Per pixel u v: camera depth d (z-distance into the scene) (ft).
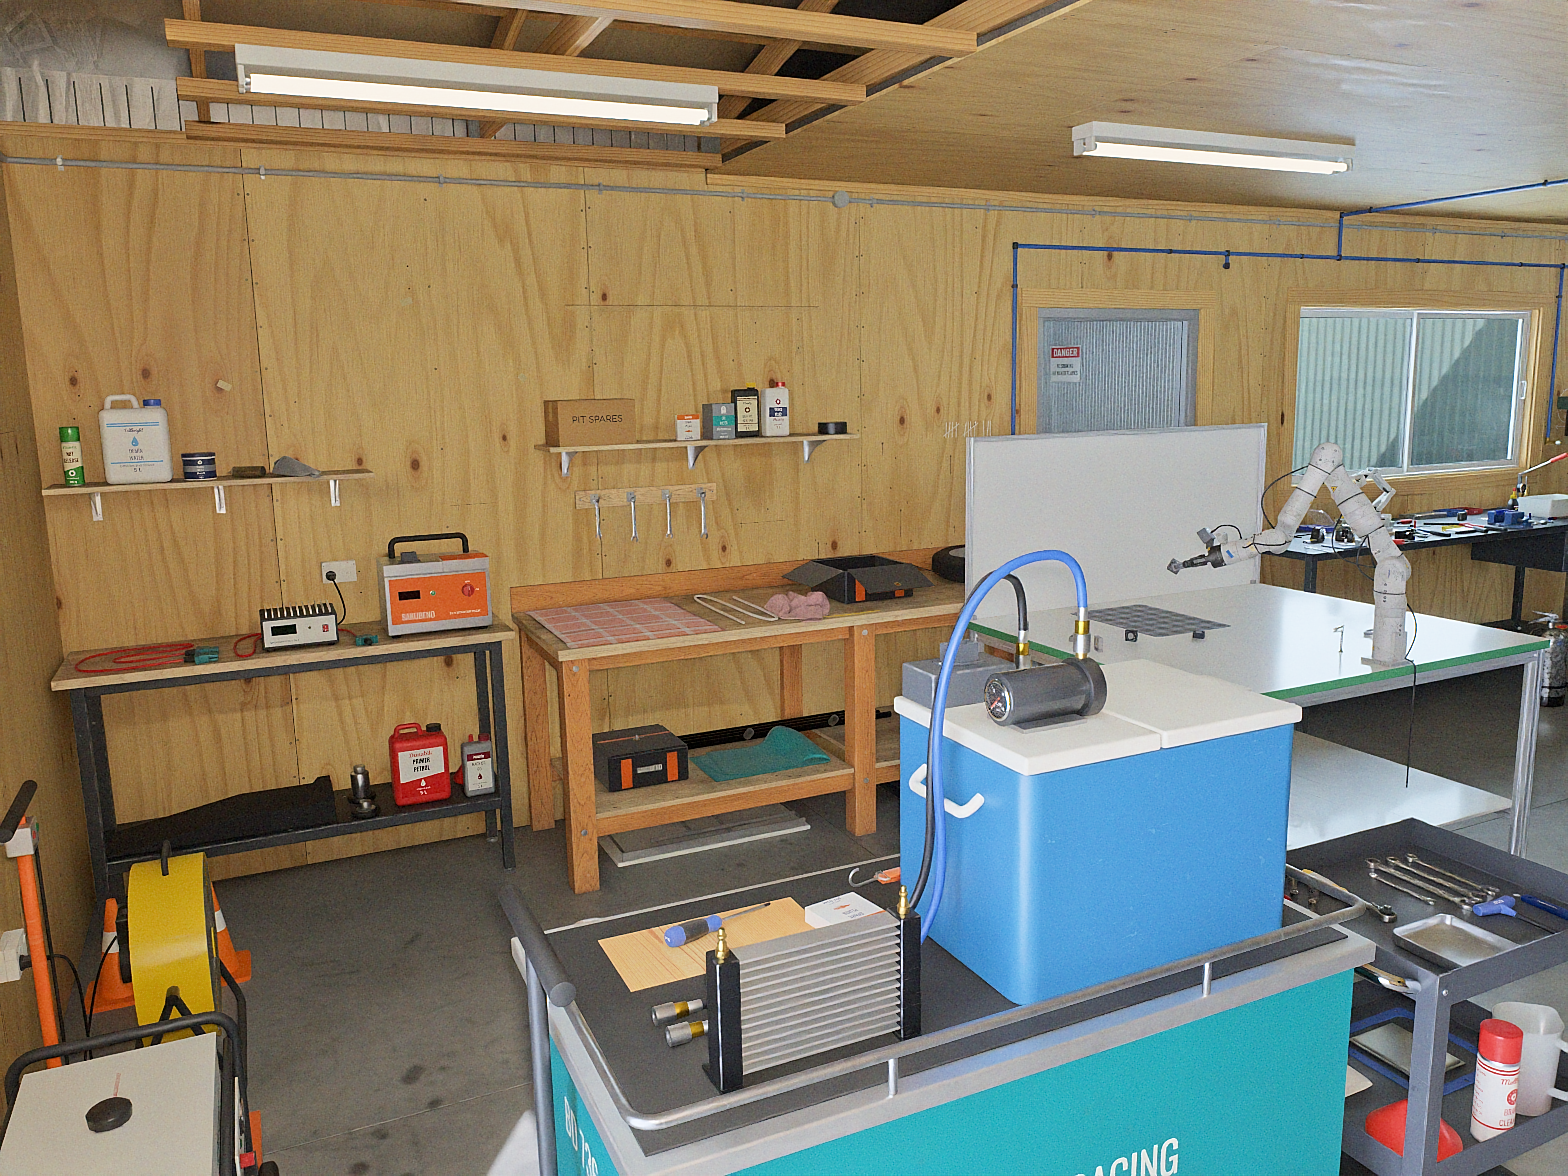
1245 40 9.460
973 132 12.939
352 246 13.591
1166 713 5.517
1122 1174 5.246
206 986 9.546
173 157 12.694
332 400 13.742
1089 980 5.251
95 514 12.864
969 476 14.458
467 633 13.462
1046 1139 5.012
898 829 15.214
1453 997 5.975
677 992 5.330
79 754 11.928
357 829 13.235
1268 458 20.314
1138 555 15.922
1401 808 13.546
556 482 15.025
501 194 14.218
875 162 14.675
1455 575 22.930
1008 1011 4.767
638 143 15.118
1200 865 5.447
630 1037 4.972
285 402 13.529
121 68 12.419
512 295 14.449
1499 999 10.843
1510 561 21.770
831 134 12.901
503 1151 8.998
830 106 12.223
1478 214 20.905
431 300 14.052
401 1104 9.608
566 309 14.758
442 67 9.621
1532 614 24.175
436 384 14.218
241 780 13.921
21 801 8.021
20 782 10.108
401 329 13.954
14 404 11.505
